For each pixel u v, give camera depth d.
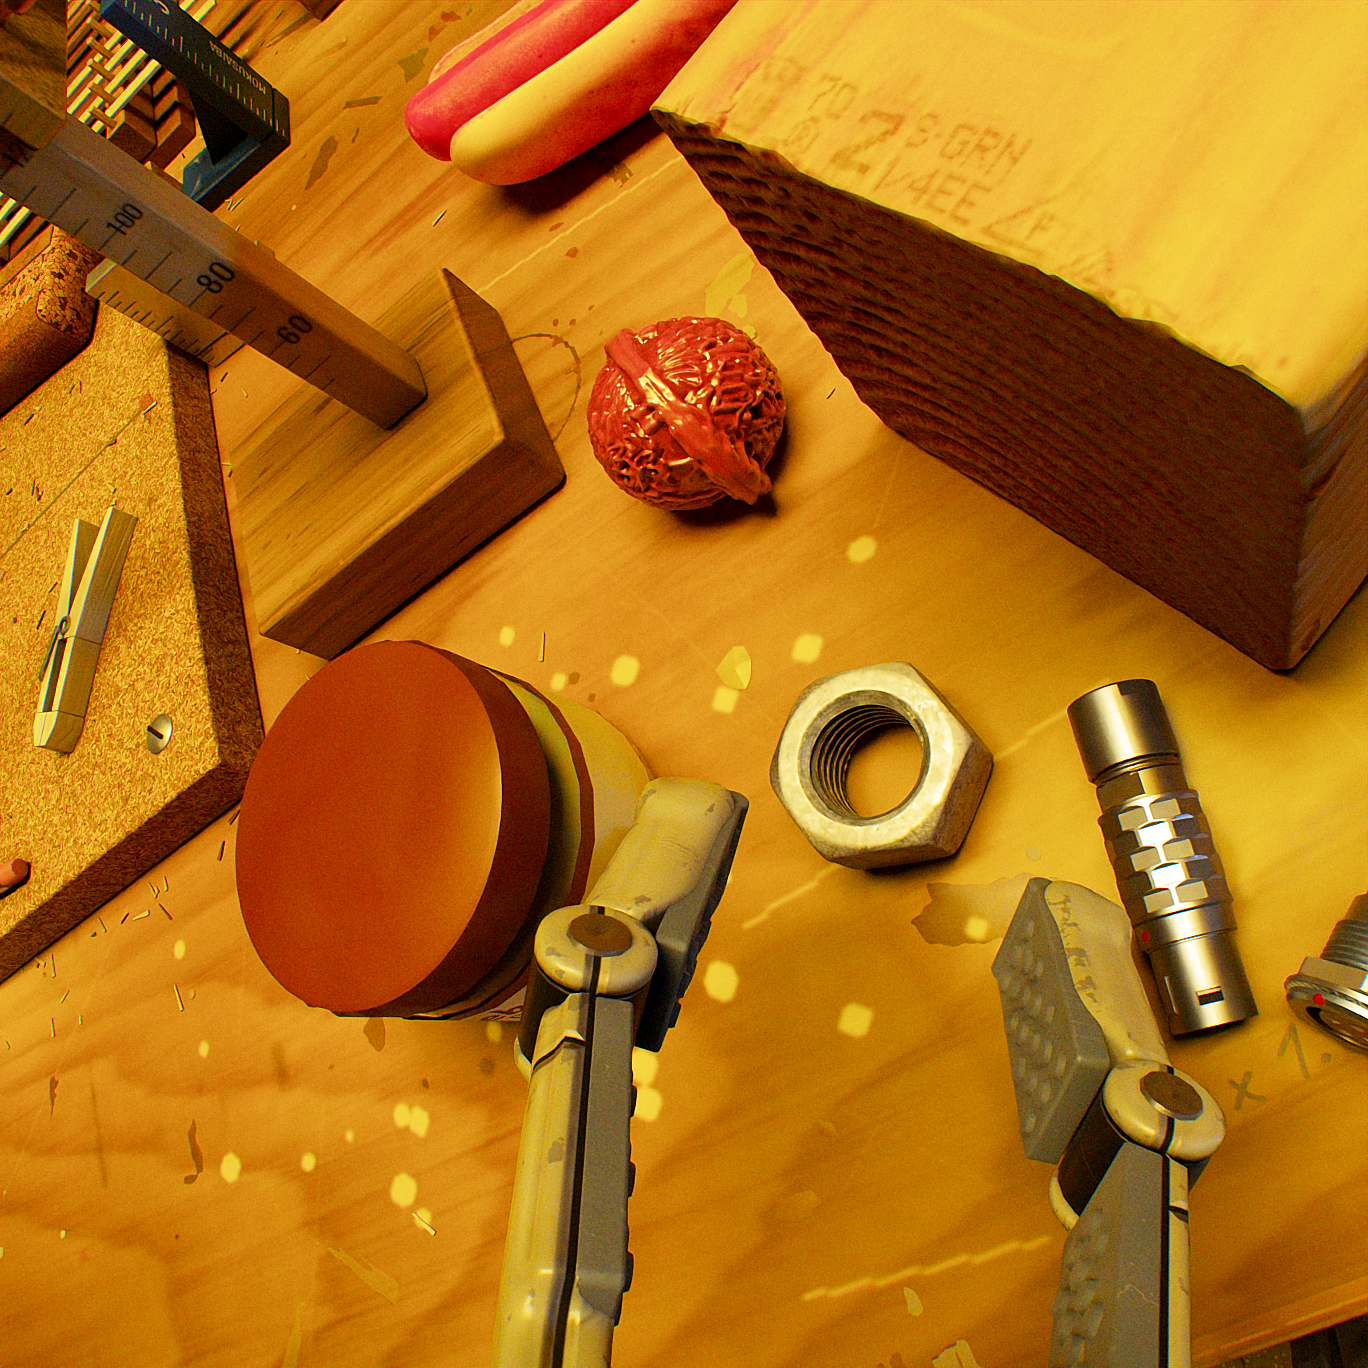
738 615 0.202
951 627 0.179
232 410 0.318
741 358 0.187
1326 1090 0.132
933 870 0.169
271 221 0.343
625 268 0.245
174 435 0.299
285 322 0.200
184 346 0.320
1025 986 0.119
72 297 0.346
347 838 0.166
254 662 0.275
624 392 0.188
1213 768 0.151
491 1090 0.200
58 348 0.349
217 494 0.302
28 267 0.353
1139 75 0.090
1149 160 0.087
